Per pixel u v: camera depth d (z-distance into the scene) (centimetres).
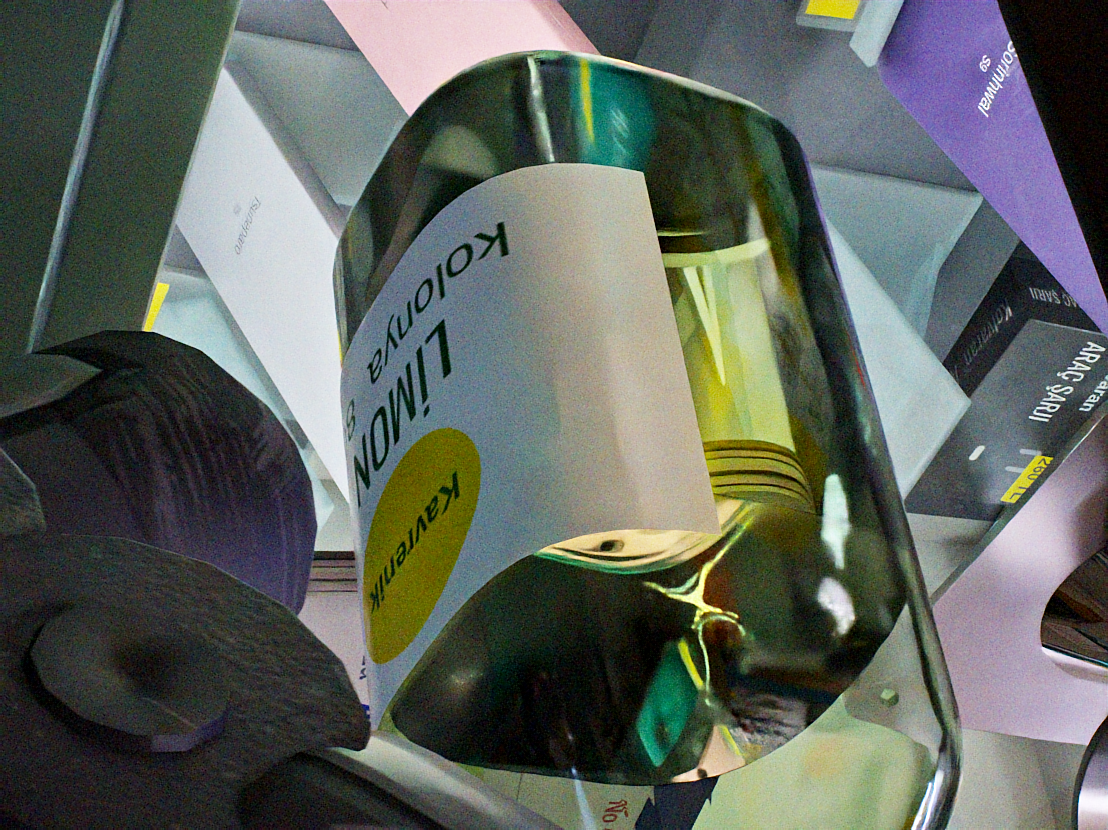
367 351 33.0
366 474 32.2
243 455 11.2
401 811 7.4
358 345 33.4
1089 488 42.5
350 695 7.9
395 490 31.1
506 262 30.7
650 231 31.1
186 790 7.2
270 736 7.6
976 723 48.1
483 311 30.4
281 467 11.4
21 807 6.9
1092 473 42.1
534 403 29.1
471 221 31.4
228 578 8.2
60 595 7.8
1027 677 47.0
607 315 29.9
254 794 7.3
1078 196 14.4
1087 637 45.1
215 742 7.5
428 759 7.9
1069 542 43.7
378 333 32.8
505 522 28.4
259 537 11.2
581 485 28.2
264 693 7.7
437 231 31.9
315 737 7.6
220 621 8.0
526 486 28.5
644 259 30.7
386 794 7.4
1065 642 45.6
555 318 29.9
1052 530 43.3
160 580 8.1
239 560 11.1
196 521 10.9
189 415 11.1
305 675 7.9
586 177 31.5
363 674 43.1
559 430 28.8
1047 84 14.9
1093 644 45.1
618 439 28.6
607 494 28.1
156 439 10.9
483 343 30.1
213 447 11.1
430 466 30.2
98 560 8.1
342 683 7.9
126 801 7.1
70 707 7.3
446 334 30.8
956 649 45.9
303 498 11.5
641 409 29.0
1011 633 45.7
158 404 11.1
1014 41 15.5
